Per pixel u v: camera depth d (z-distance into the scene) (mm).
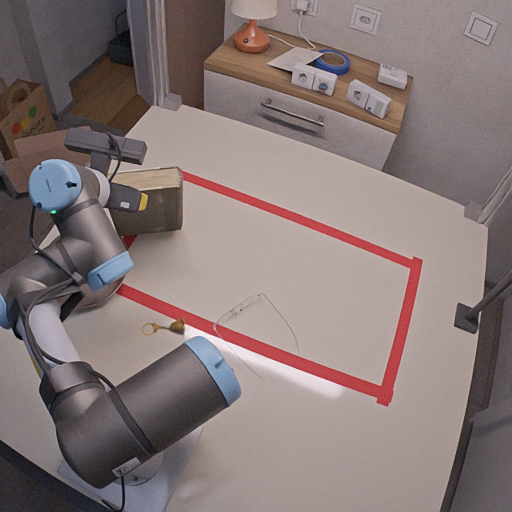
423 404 784
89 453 318
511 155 1282
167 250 938
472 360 838
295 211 1019
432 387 804
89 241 470
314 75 1105
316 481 698
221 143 1125
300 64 1115
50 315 424
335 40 1268
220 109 1318
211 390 363
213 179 1055
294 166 1097
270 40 1281
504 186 915
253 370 808
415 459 722
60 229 475
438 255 980
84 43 2341
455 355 844
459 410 777
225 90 1247
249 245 959
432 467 713
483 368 1624
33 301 402
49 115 2054
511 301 1703
